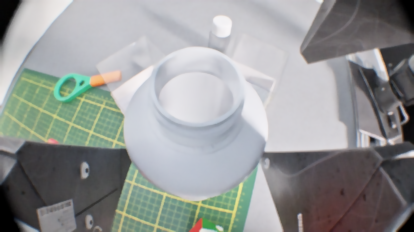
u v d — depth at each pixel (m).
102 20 0.405
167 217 0.251
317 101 0.355
